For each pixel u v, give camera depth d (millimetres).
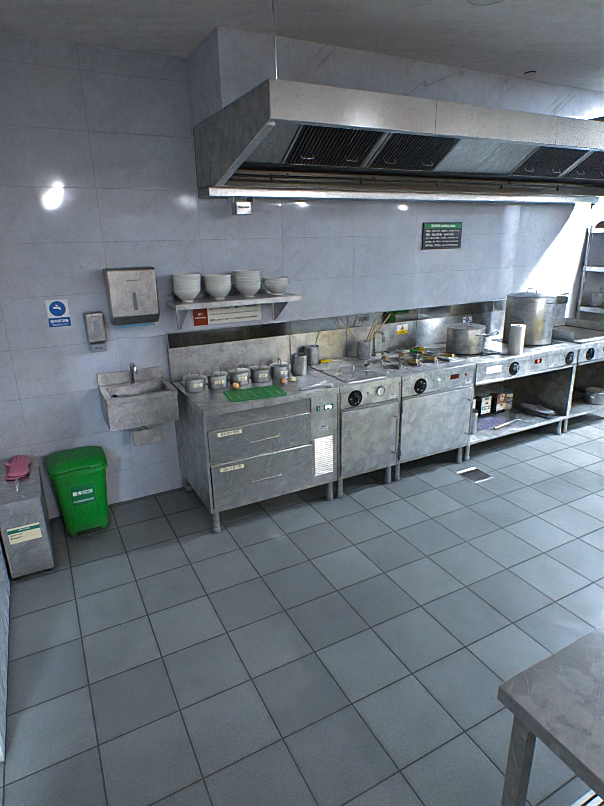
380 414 3491
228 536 3130
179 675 2142
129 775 1747
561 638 2299
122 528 3238
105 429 3382
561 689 1108
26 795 1690
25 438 3166
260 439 3052
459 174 3581
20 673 2167
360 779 1720
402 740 1850
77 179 2926
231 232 3424
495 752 1801
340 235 3814
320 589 2646
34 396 3126
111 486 3506
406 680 2098
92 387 3272
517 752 1135
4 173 2759
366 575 2748
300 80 2832
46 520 2863
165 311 3359
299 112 2277
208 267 3415
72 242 2999
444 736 1862
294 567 2826
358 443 3468
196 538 3115
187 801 1663
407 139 3060
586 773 951
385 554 2925
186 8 2369
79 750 1836
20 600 2607
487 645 2268
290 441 3204
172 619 2458
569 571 2749
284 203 3543
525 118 2890
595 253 5247
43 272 2971
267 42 2698
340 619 2437
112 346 3262
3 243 2842
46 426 3205
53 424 3221
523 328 3951
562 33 2756
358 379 3399
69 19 2463
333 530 3172
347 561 2869
